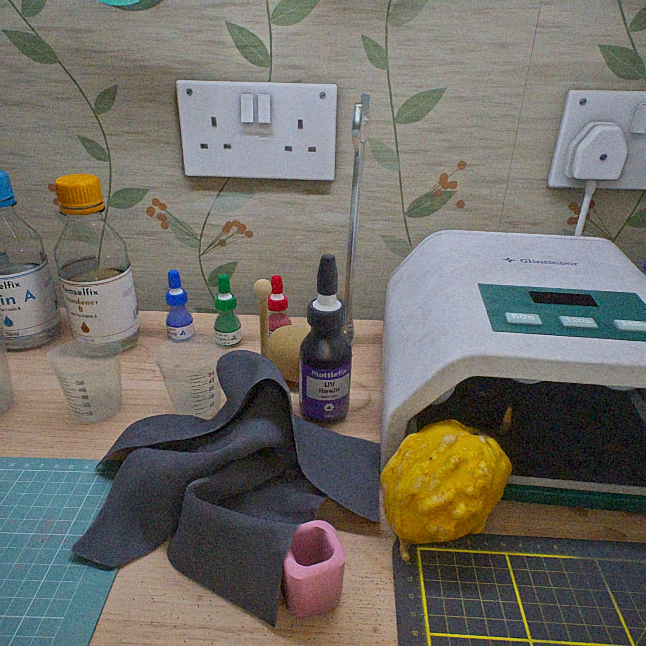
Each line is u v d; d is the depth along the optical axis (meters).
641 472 0.365
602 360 0.298
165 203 0.562
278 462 0.350
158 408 0.429
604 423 0.408
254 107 0.503
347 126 0.515
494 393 0.437
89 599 0.289
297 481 0.340
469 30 0.471
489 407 0.422
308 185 0.545
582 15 0.462
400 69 0.489
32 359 0.485
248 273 0.596
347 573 0.307
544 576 0.304
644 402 0.432
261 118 0.502
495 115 0.504
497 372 0.307
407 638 0.273
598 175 0.495
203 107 0.506
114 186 0.556
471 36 0.474
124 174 0.549
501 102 0.498
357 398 0.444
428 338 0.346
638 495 0.341
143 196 0.559
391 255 0.577
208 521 0.288
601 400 0.432
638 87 0.486
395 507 0.301
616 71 0.481
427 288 0.400
